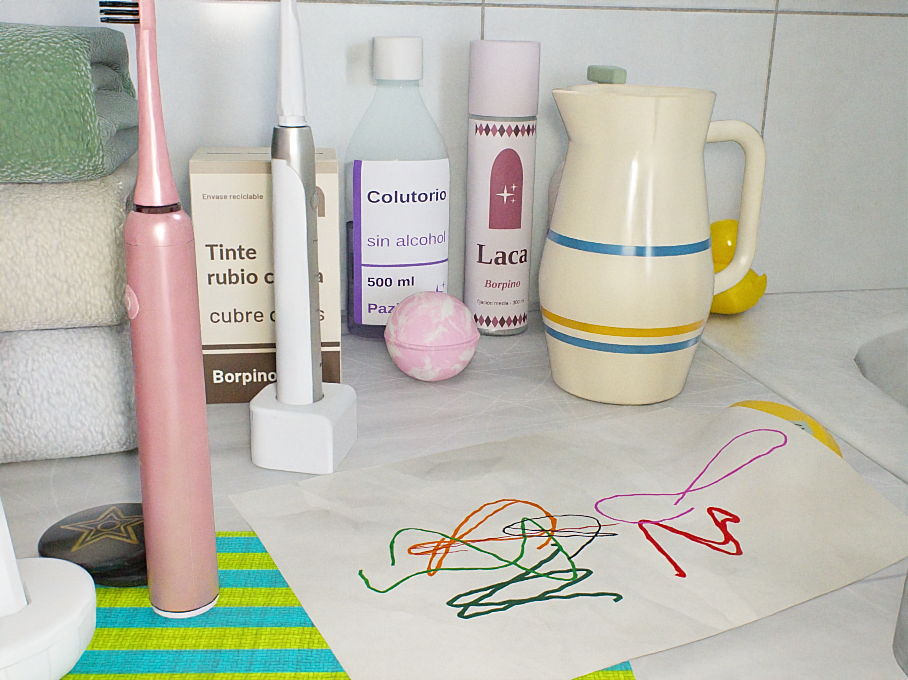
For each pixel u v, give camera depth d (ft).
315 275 1.698
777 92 2.790
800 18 2.738
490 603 1.346
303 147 1.619
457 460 1.793
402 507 1.617
